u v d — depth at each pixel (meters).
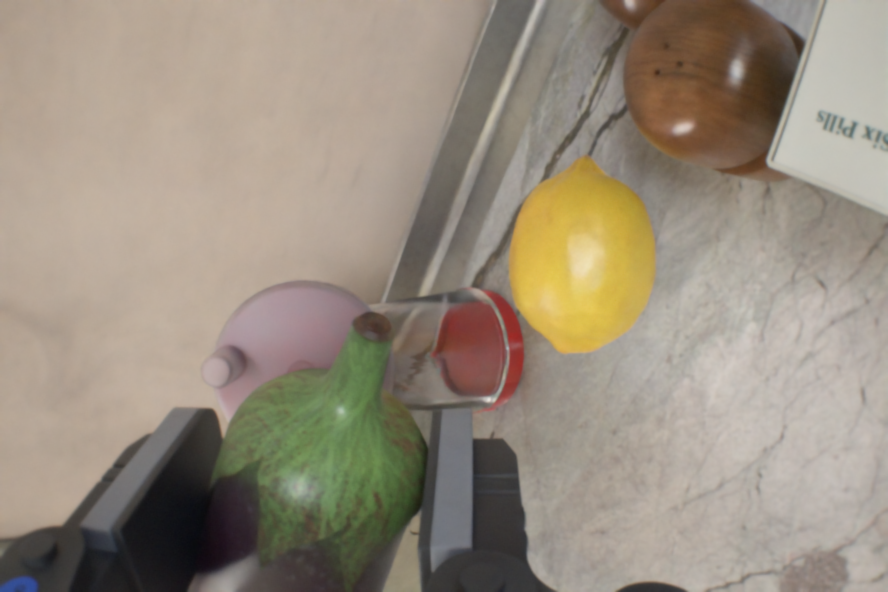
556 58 0.275
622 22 0.195
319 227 0.347
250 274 0.343
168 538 0.089
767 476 0.194
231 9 0.251
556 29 0.277
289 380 0.093
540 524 0.287
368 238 0.368
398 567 0.874
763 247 0.196
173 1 0.236
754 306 0.199
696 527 0.217
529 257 0.216
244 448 0.085
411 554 0.865
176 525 0.092
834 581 0.171
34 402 0.321
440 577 0.067
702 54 0.145
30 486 0.355
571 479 0.271
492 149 0.318
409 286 0.365
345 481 0.083
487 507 0.086
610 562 0.251
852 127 0.090
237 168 0.300
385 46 0.297
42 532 0.072
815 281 0.181
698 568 0.215
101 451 0.367
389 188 0.353
